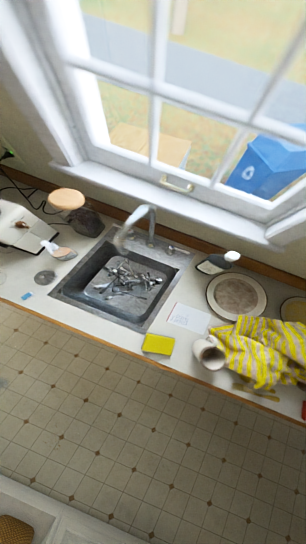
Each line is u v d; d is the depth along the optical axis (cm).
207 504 101.0
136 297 73.7
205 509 100.1
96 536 83.1
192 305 58.5
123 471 102.4
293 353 42.4
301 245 41.9
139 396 117.7
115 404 114.5
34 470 98.5
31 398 110.9
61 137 38.7
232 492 104.1
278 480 108.7
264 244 44.0
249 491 105.2
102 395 115.6
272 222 43.2
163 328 54.6
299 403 50.6
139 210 31.2
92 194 58.9
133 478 101.8
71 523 84.1
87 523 90.8
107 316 53.9
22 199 67.6
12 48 24.7
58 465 100.4
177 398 119.7
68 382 116.3
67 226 65.1
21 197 67.9
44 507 86.9
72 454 102.9
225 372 51.6
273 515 102.2
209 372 51.1
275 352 45.4
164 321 55.4
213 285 60.7
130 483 100.8
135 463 104.4
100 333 52.0
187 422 115.0
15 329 125.1
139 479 101.9
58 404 111.2
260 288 62.0
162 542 93.3
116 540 84.6
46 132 37.0
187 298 59.3
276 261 54.5
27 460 99.8
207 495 102.4
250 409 121.9
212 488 103.9
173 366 50.7
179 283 61.1
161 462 105.9
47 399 111.6
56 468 99.8
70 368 119.6
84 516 93.0
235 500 102.9
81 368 120.3
